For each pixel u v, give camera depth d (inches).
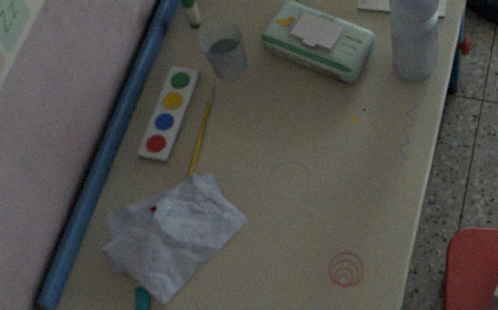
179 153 52.31
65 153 47.49
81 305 47.63
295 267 48.94
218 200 50.32
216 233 49.44
